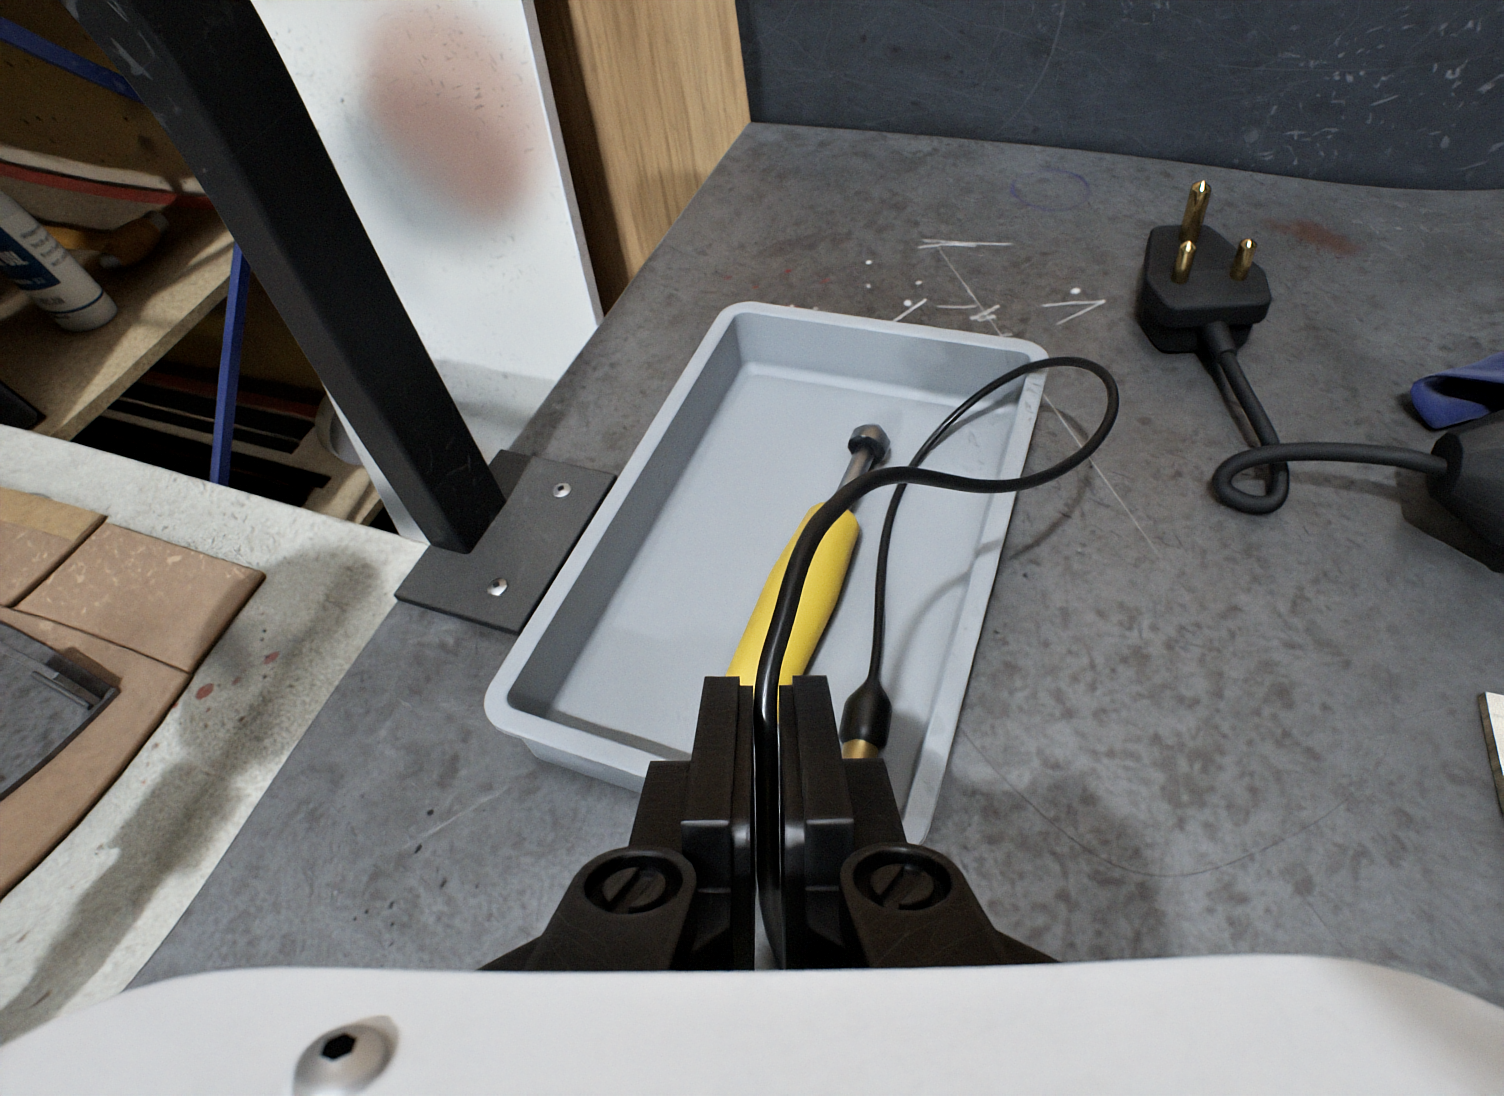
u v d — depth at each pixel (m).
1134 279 0.403
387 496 1.204
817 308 0.415
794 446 0.354
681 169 0.779
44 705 0.442
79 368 0.943
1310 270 0.395
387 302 0.269
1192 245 0.340
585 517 0.341
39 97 1.241
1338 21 0.390
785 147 0.515
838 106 0.515
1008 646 0.290
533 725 0.252
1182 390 0.355
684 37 0.687
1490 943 0.220
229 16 0.198
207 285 1.020
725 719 0.109
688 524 0.334
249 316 1.495
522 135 0.715
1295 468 0.323
